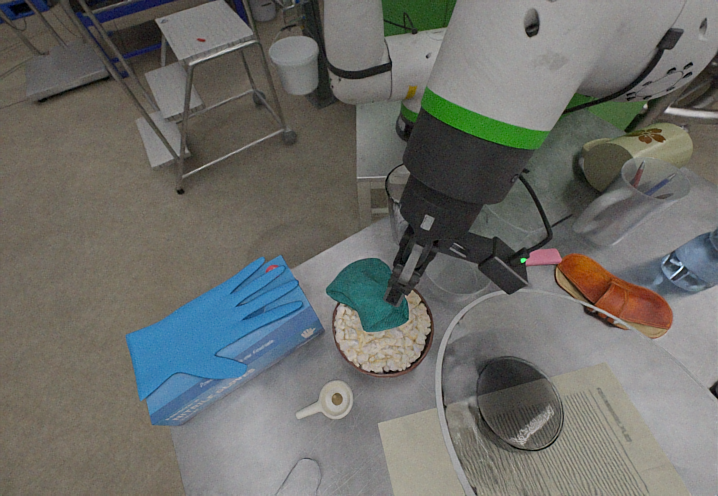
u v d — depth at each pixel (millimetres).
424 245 298
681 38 218
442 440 407
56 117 2431
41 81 2561
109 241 1761
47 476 1189
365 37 595
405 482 387
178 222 1802
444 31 677
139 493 1143
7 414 1314
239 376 403
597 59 206
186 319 446
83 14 2288
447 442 241
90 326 1499
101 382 1358
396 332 399
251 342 427
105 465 1196
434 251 318
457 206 270
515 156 233
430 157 249
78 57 2736
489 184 244
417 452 402
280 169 1976
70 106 2499
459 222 282
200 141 2170
